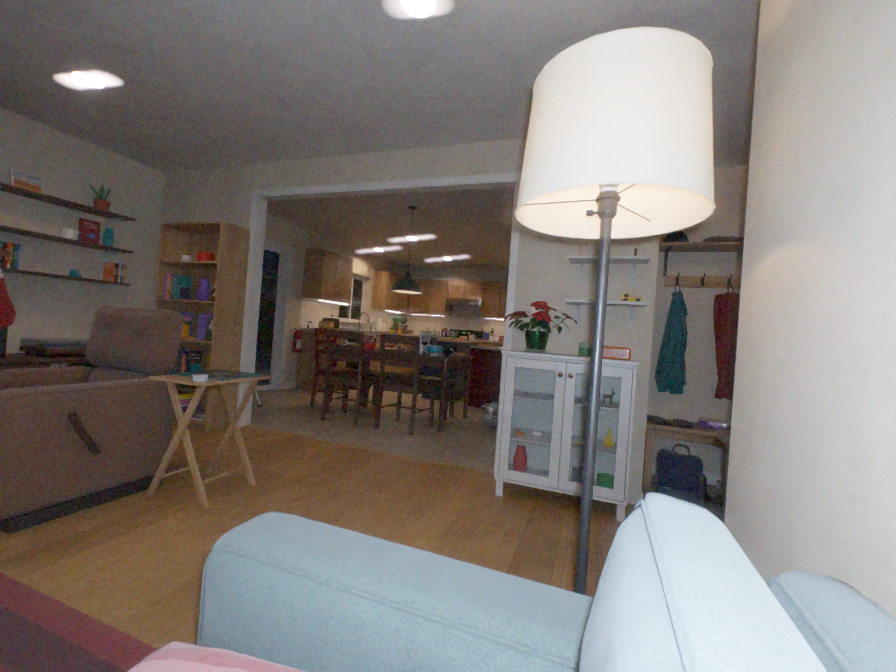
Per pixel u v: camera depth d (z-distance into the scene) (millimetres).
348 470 2838
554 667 516
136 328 2435
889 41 483
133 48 2251
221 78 2473
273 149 3447
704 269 3178
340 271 6584
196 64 2353
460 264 8470
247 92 2605
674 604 251
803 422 618
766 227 816
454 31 1947
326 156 3510
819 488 563
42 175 3304
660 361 3166
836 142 582
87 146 3574
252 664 510
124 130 3293
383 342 4065
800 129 698
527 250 2897
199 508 2121
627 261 2588
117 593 1443
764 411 762
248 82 2494
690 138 691
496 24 1884
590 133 704
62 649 1183
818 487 565
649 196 976
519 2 1751
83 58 2375
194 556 1697
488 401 5525
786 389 681
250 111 2842
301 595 640
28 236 3249
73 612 1332
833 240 572
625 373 2341
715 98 2312
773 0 866
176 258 3897
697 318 3183
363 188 3370
